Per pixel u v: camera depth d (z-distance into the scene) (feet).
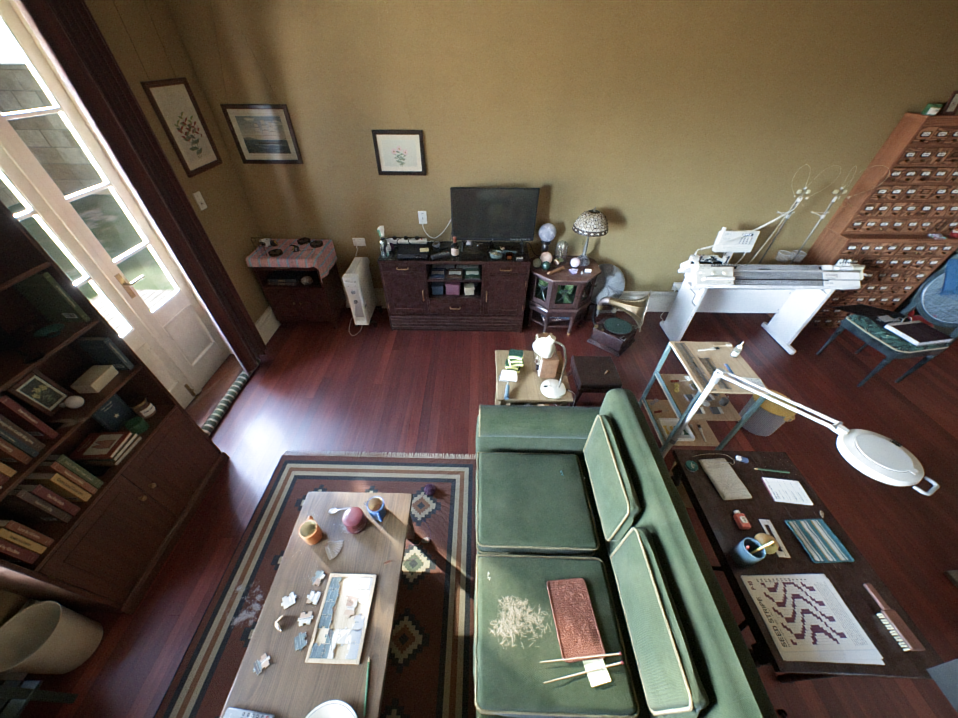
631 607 4.157
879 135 8.712
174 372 8.678
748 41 7.618
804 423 8.683
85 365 5.908
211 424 8.487
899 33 7.485
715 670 3.270
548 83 8.183
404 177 9.642
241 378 9.621
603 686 4.091
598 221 9.457
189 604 5.910
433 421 8.755
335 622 4.560
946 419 8.769
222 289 8.475
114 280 7.175
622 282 11.085
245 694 4.073
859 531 6.766
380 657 4.309
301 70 8.150
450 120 8.723
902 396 9.339
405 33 7.671
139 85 6.896
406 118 8.721
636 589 4.044
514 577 4.915
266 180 9.797
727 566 4.238
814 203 9.821
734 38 7.591
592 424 6.169
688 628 3.584
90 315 5.226
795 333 10.413
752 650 4.012
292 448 8.181
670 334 11.068
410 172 9.485
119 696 5.087
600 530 5.834
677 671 3.340
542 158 9.235
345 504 5.742
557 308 10.610
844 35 7.522
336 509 5.663
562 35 7.624
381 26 7.607
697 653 3.440
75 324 5.122
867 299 10.827
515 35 7.644
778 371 10.060
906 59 7.759
